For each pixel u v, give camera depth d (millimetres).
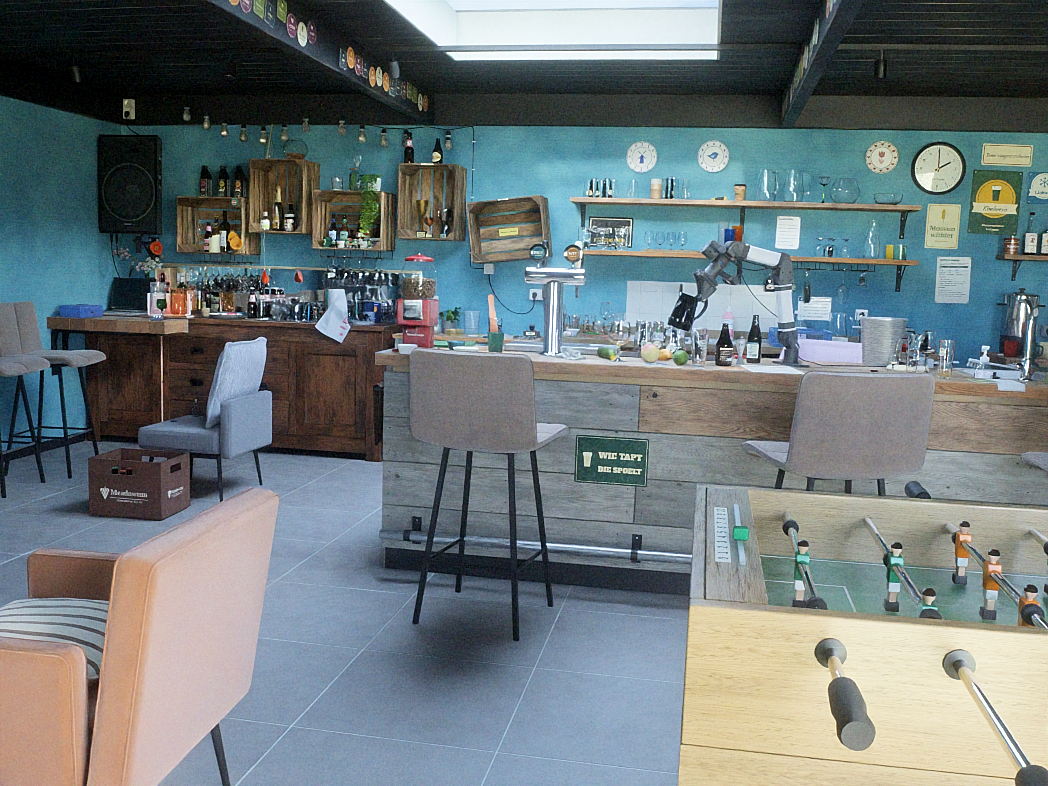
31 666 1760
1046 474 3717
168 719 1901
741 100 6347
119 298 7113
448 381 3422
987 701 1041
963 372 4088
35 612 2105
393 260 6950
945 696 1171
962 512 1823
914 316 6349
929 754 1182
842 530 1868
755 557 1432
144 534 4670
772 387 3899
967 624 1172
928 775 1185
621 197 6608
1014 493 3746
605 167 6605
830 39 3953
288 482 5899
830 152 6330
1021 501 3745
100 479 4938
